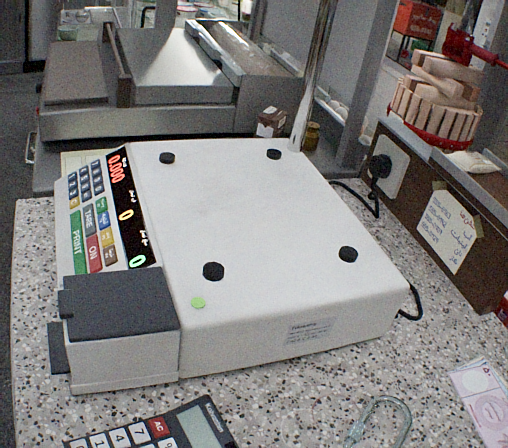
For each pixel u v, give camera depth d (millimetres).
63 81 841
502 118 2359
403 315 595
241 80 847
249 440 423
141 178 575
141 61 905
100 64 941
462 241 646
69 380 406
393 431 452
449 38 1623
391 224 772
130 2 1777
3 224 1909
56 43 1035
